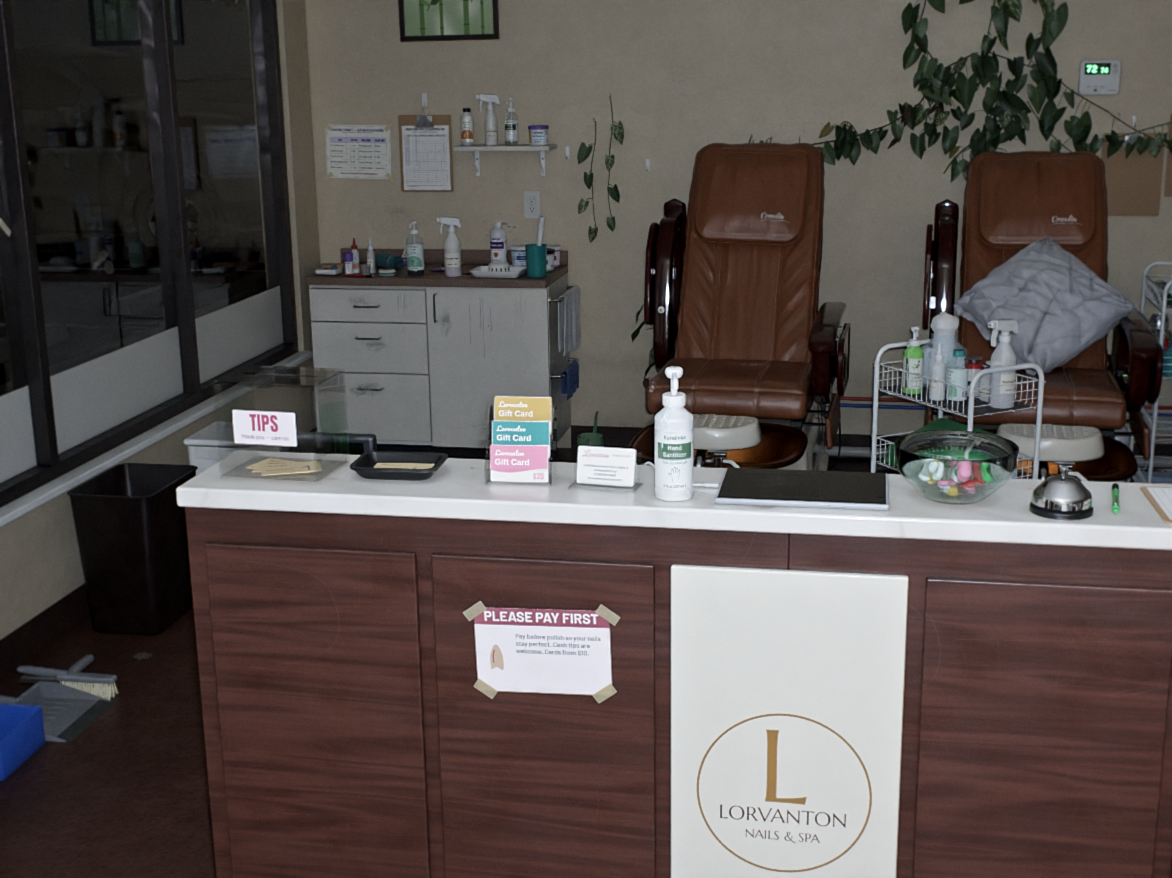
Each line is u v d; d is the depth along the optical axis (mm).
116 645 4383
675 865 2227
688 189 6130
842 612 2081
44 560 4379
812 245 5387
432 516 2144
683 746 2176
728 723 2154
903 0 5796
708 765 2176
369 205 6396
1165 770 2063
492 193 6285
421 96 6238
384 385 6138
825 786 2150
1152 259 5865
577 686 2182
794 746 2144
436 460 2288
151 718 3894
